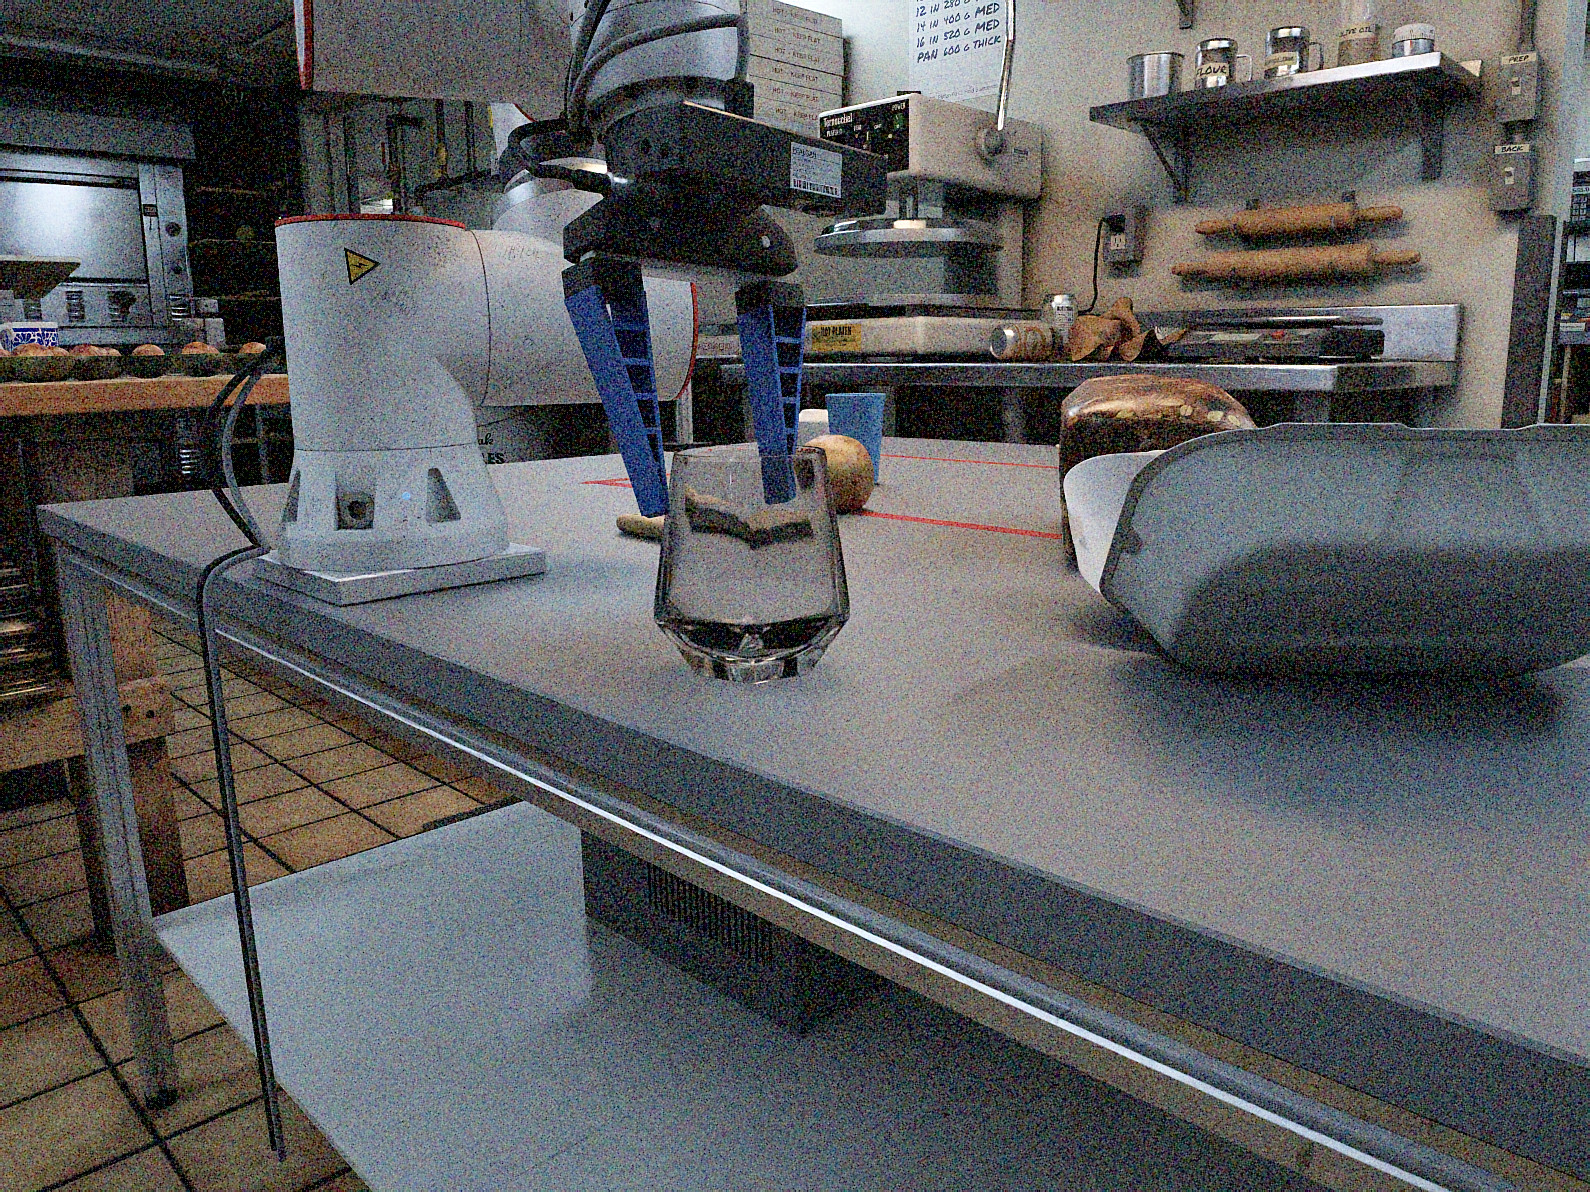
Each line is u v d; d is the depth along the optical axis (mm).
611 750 455
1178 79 2047
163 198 4862
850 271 2859
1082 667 516
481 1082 1014
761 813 394
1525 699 457
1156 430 723
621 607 652
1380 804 353
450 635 590
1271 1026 269
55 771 2279
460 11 543
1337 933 274
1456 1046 239
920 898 346
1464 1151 250
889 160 2134
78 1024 1492
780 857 405
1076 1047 324
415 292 679
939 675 506
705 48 484
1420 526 401
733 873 428
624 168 494
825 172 480
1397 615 448
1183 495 423
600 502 1135
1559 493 395
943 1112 968
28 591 1528
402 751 2573
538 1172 898
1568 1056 223
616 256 481
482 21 549
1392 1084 250
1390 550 401
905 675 506
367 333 671
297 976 1192
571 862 1467
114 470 1587
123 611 1620
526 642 574
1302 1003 263
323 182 5010
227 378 1525
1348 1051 256
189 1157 1237
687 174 431
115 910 1257
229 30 4023
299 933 1283
